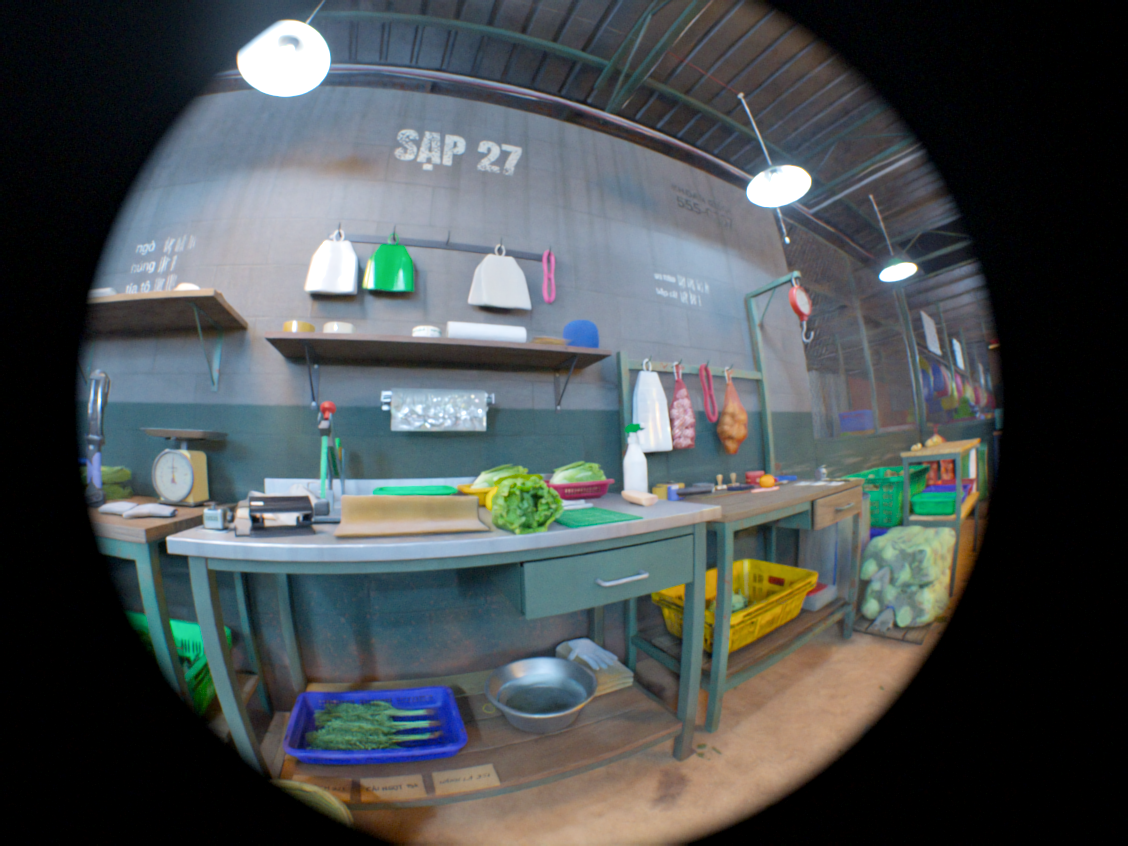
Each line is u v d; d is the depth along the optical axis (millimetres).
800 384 2036
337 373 1174
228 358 1040
